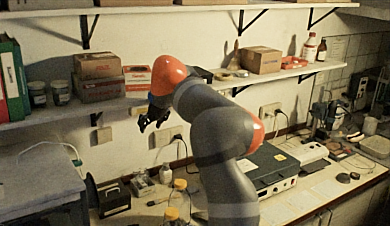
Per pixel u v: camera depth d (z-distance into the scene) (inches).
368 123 92.65
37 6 40.04
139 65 58.49
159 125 55.31
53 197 37.63
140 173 68.85
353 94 100.39
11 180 39.35
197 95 38.68
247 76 65.45
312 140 86.38
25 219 36.31
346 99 103.13
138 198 64.05
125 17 55.92
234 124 33.12
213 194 32.91
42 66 51.47
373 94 111.64
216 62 70.08
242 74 64.79
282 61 77.15
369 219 87.39
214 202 32.90
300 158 73.93
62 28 51.09
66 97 48.15
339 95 98.63
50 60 51.81
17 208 35.68
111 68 49.98
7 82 41.02
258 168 64.06
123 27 56.34
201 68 62.88
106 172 64.86
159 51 61.71
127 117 63.00
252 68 68.54
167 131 67.98
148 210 61.02
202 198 64.82
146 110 55.93
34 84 46.69
